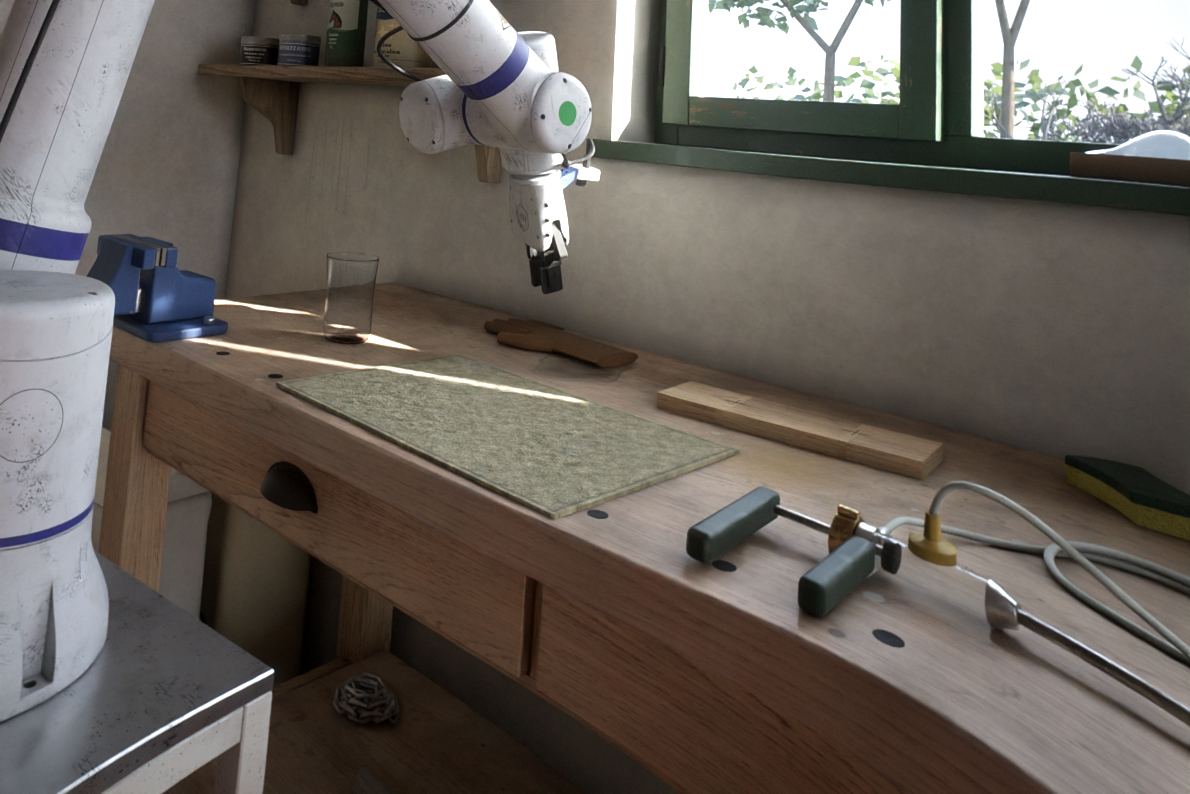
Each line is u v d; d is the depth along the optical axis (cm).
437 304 166.3
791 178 131.3
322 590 187.6
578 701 79.0
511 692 151.8
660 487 87.5
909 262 118.6
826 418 107.3
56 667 67.5
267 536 177.1
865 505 85.8
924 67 129.4
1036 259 108.5
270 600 176.6
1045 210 108.6
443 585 91.5
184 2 222.8
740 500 77.0
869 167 121.1
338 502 104.0
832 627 63.5
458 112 119.2
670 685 73.4
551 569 76.6
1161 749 59.5
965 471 97.0
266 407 106.8
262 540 176.3
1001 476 96.4
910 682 58.6
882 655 60.9
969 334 112.4
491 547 81.3
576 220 156.3
